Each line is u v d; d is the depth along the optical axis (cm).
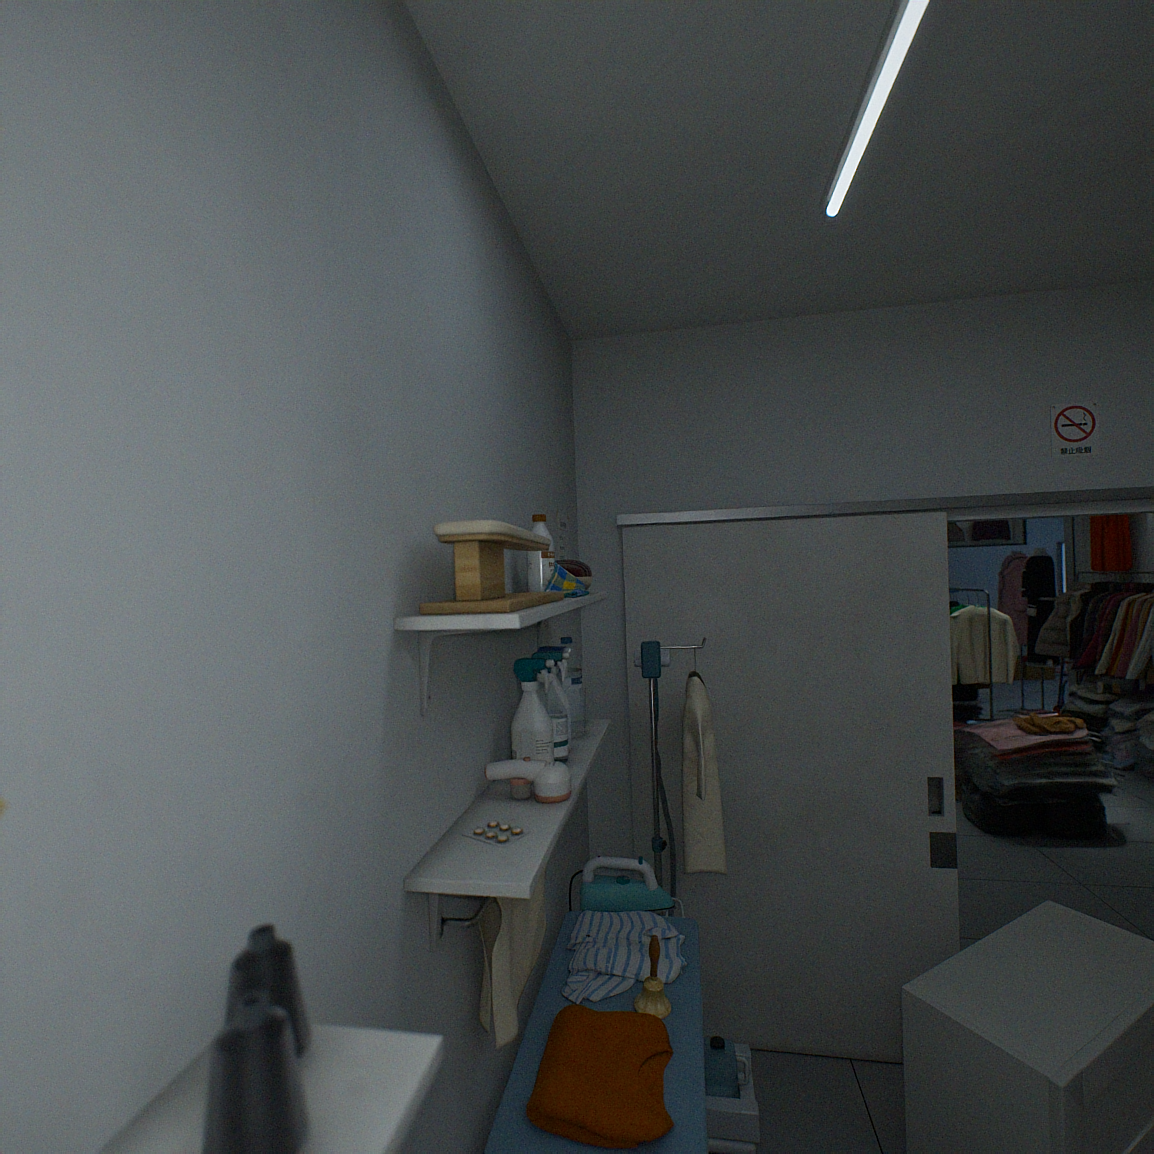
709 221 162.6
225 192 57.0
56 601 40.3
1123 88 121.4
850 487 224.3
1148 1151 142.7
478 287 129.7
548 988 140.8
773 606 225.3
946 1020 143.7
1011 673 456.0
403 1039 51.2
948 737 215.5
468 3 98.4
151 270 48.6
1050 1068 127.4
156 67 49.7
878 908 220.6
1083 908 314.1
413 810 91.0
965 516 217.7
